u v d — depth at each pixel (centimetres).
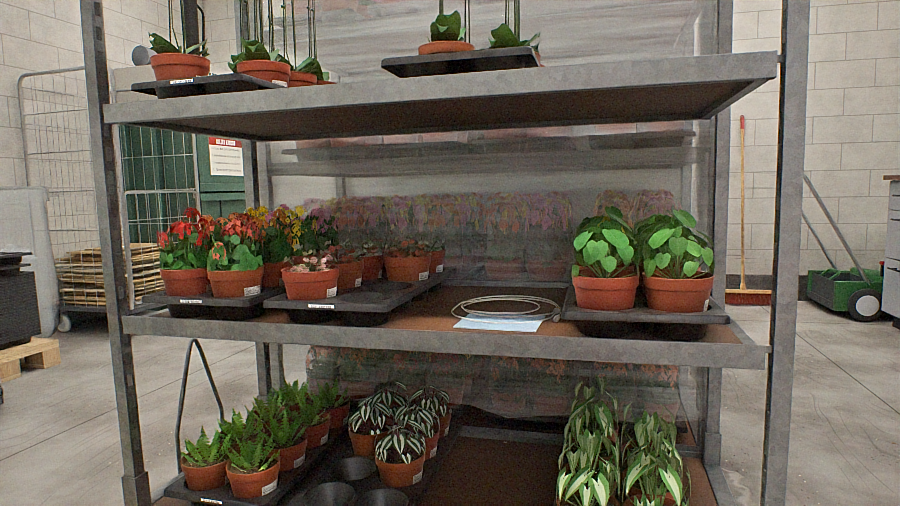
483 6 150.4
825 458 182.4
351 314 109.9
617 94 105.0
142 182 444.5
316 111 118.1
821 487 165.0
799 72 81.1
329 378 182.4
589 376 210.8
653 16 155.3
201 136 431.4
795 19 80.4
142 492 126.2
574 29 167.1
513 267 161.9
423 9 160.2
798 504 156.7
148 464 190.0
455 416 173.7
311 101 102.1
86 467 188.2
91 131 116.3
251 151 166.3
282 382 183.6
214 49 536.6
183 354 322.7
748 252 434.1
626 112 131.1
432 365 171.4
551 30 167.7
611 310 96.7
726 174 132.9
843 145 408.0
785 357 86.3
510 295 137.8
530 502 127.0
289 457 134.1
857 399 231.1
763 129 420.9
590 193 276.1
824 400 231.3
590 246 96.0
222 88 111.5
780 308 85.7
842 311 389.2
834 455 184.2
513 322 109.0
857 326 347.7
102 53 115.9
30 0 369.7
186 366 146.7
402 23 156.8
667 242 93.8
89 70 114.6
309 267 119.4
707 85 96.9
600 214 154.2
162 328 117.3
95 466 188.8
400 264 131.6
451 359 171.2
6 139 356.5
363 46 181.3
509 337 97.6
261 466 127.2
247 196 168.2
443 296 140.2
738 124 425.1
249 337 111.8
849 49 399.5
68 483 177.5
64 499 167.9
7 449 202.2
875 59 395.9
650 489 109.3
